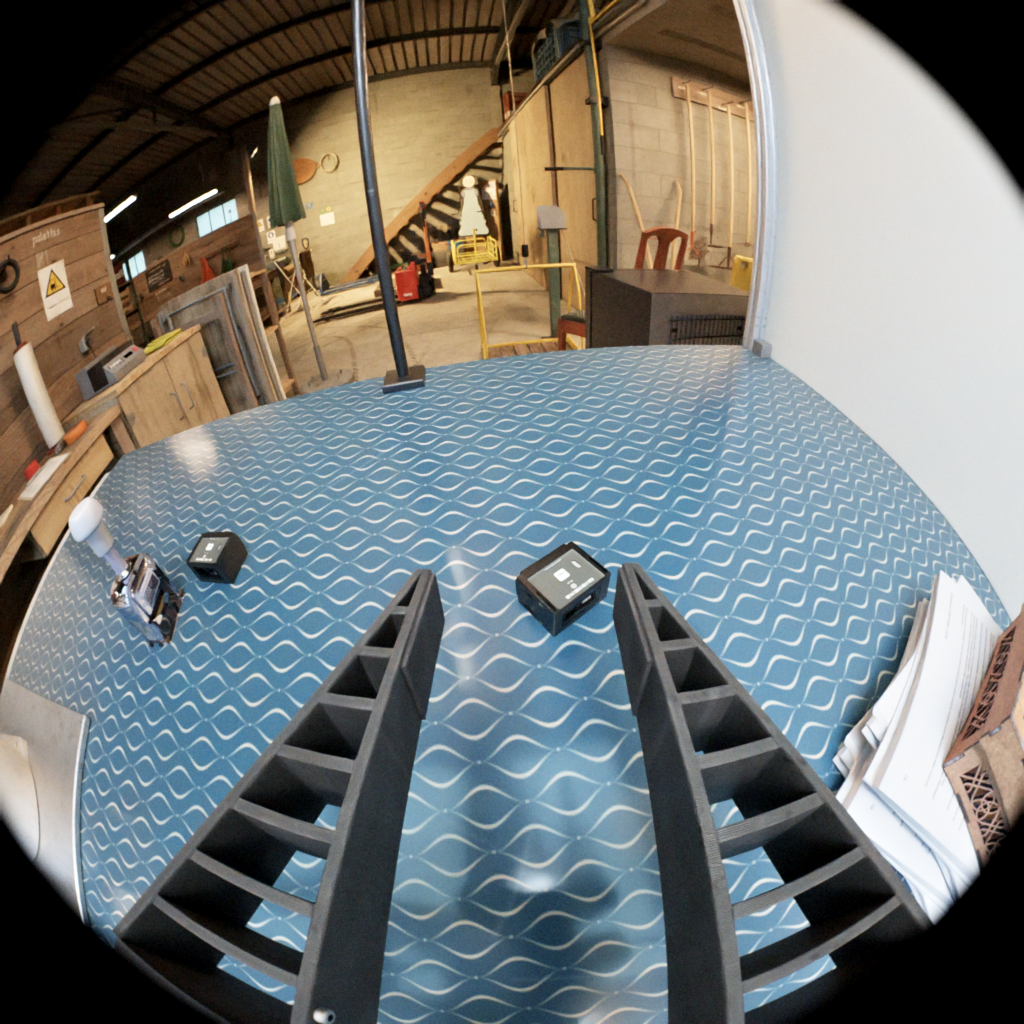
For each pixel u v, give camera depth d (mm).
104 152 1768
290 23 1524
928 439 292
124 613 211
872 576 248
